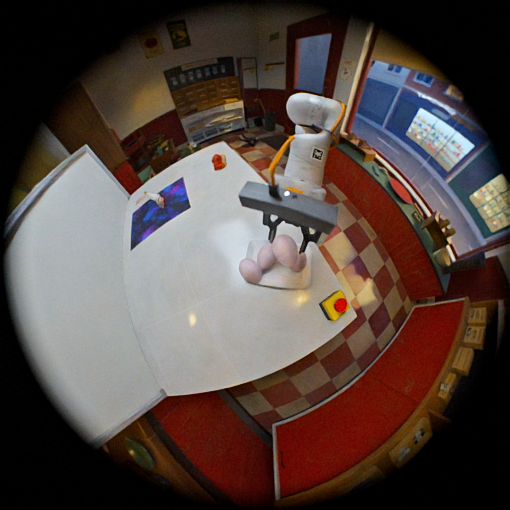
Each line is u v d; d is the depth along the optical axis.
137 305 0.430
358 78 0.437
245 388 0.855
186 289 0.455
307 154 0.191
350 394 0.588
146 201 0.644
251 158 1.838
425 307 0.681
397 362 0.515
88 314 0.189
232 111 1.926
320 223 0.159
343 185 1.453
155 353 0.358
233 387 0.858
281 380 0.879
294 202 0.163
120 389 0.142
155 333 0.391
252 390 0.845
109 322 0.270
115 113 0.643
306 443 0.303
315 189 0.191
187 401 0.397
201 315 0.423
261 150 1.926
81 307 0.171
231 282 0.460
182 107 1.339
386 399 0.312
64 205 0.150
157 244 0.527
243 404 0.773
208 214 0.560
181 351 0.372
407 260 0.944
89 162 0.257
